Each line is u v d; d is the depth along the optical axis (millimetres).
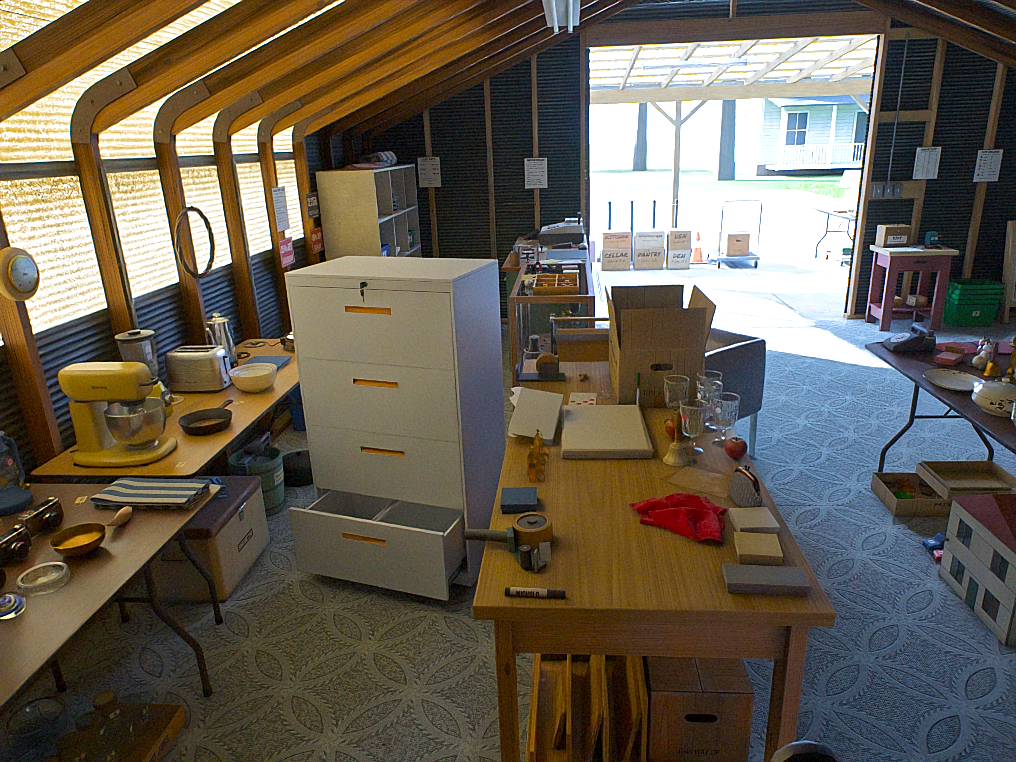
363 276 2736
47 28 2201
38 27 2205
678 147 10554
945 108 6563
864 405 4917
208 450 2683
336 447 3055
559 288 4185
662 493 1986
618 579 1606
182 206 3589
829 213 9999
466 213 7205
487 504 3137
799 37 6381
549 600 1541
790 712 1598
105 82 2821
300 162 5258
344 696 2472
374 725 2344
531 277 4715
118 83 2812
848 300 7182
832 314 7383
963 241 6931
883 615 2788
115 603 3031
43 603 1795
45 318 2776
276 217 4717
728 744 1859
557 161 6971
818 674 2497
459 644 2709
